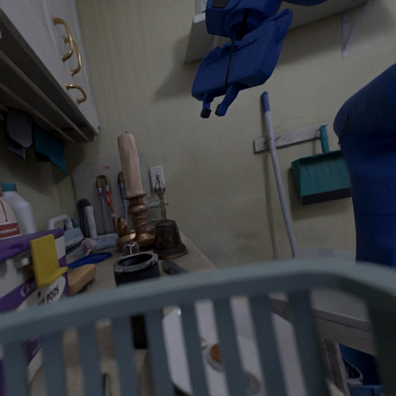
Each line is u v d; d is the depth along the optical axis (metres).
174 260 0.476
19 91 0.753
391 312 0.076
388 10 1.103
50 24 0.688
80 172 1.181
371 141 0.486
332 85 1.127
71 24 0.962
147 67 1.146
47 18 0.683
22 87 0.734
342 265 0.095
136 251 0.470
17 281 0.197
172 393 0.105
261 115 1.144
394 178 0.436
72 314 0.098
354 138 0.498
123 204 1.153
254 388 0.153
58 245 0.283
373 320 0.090
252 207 1.177
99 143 1.181
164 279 0.109
